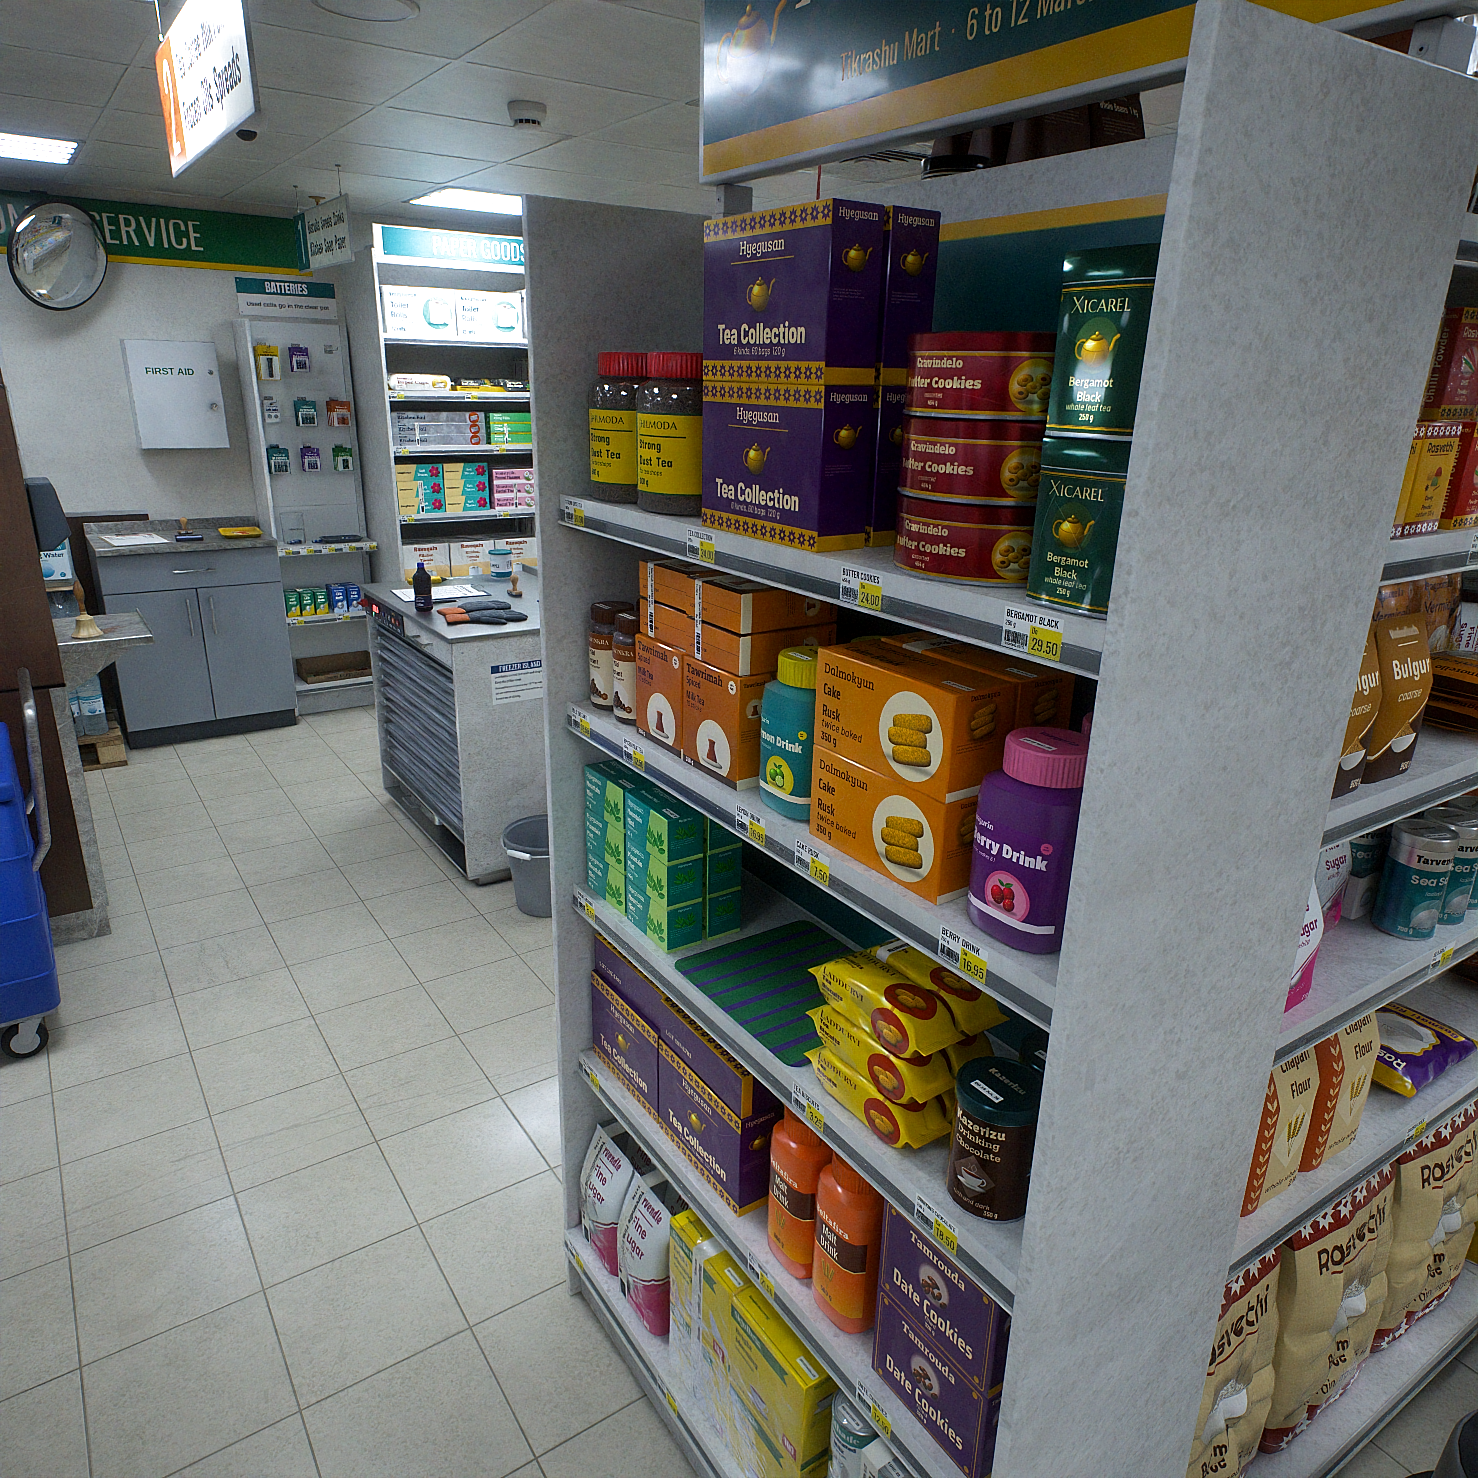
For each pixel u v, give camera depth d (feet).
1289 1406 5.222
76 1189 7.586
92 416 15.697
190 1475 5.684
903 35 3.947
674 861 5.031
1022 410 2.994
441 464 17.219
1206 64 2.131
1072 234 3.600
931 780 3.396
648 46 7.729
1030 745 3.119
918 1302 3.945
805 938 5.340
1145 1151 3.322
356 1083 8.729
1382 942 4.794
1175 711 2.718
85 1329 6.512
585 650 5.491
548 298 4.867
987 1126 3.475
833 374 3.523
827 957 5.171
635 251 5.034
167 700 15.909
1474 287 4.316
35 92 9.733
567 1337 6.501
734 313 3.851
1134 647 2.541
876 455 3.725
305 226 14.197
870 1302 4.396
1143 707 2.634
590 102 9.398
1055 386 2.758
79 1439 5.865
